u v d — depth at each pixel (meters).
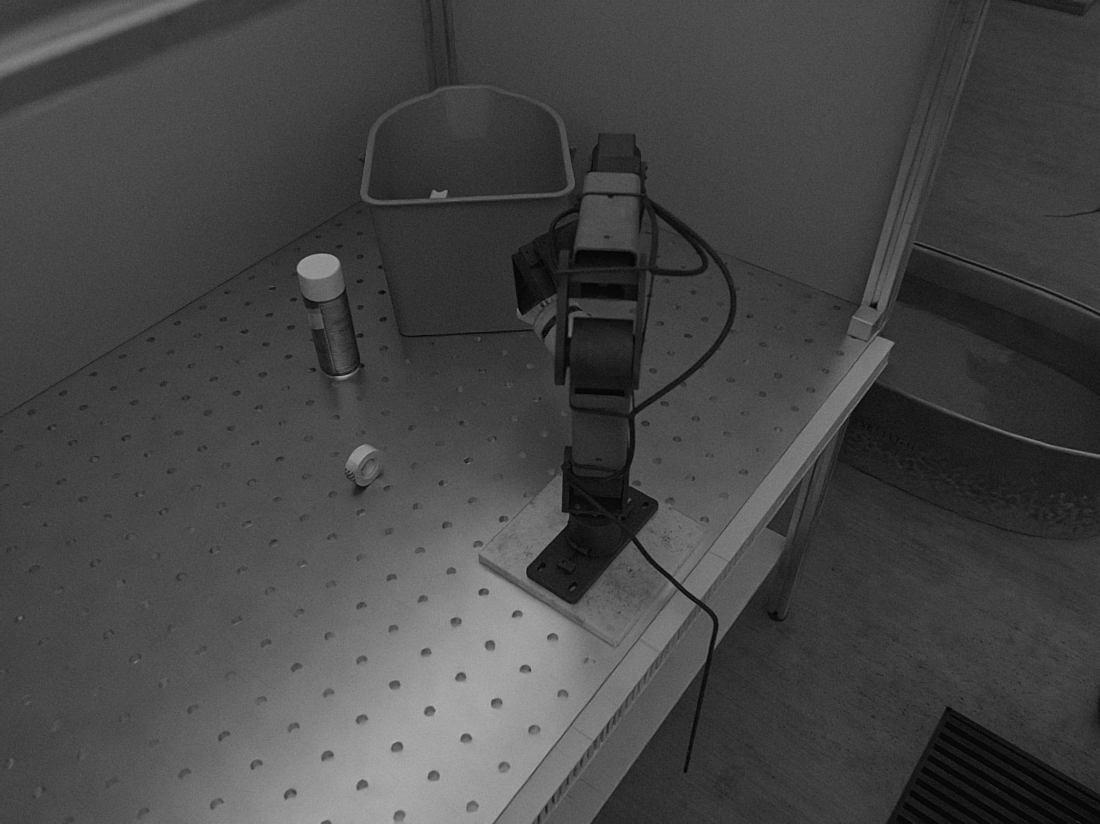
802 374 1.393
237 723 1.002
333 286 1.287
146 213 1.396
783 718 1.899
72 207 1.297
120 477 1.260
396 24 1.640
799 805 1.772
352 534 1.185
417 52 1.711
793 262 1.540
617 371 0.823
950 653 2.002
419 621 1.091
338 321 1.327
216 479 1.255
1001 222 3.193
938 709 1.910
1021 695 1.930
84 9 0.280
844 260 1.478
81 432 1.322
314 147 1.608
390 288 1.397
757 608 2.089
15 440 1.312
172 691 1.030
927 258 2.578
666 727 1.888
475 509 1.213
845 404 1.350
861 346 1.438
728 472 1.254
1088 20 4.419
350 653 1.062
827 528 2.250
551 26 1.566
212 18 0.305
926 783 1.802
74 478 1.259
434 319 1.441
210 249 1.521
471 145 1.561
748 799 1.781
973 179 3.397
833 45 1.289
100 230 1.347
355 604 1.109
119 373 1.412
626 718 1.654
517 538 1.159
